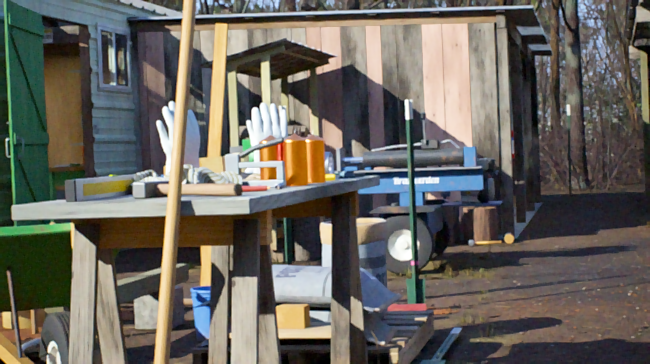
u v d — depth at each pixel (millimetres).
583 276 7352
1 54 8683
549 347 4859
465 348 4923
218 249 3965
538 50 15215
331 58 10638
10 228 4478
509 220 10448
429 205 8561
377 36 10631
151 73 11129
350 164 10730
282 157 3360
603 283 6932
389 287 7174
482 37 10419
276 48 8957
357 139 10707
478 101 10449
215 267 3957
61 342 3493
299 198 3022
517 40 12172
